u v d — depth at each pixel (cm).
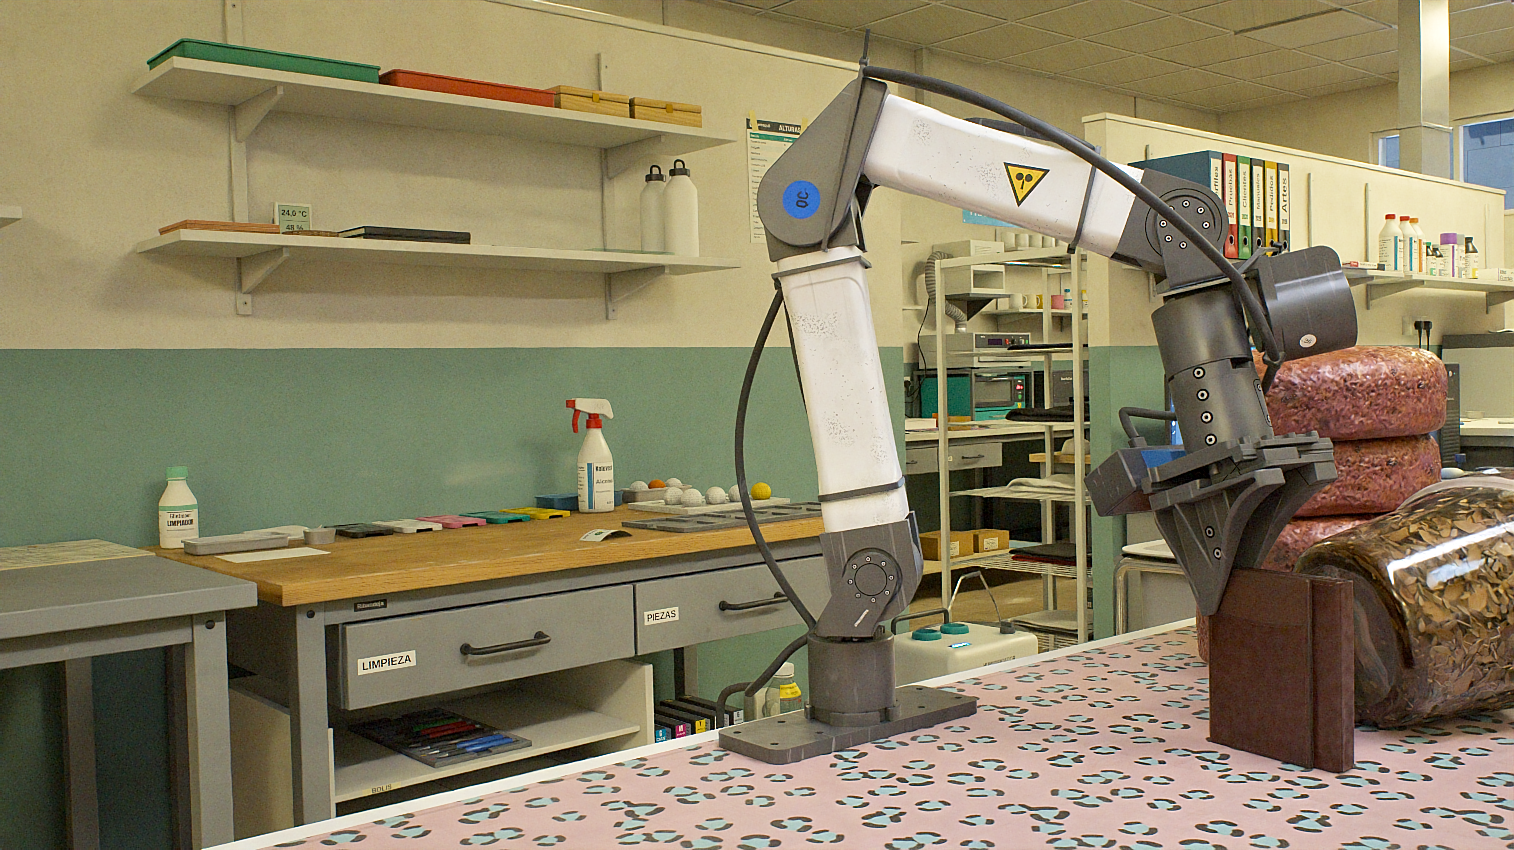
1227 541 85.2
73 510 220.0
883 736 92.1
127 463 225.4
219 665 165.9
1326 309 85.2
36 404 216.2
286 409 243.4
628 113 270.5
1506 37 757.2
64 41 218.6
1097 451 419.8
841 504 91.5
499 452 272.6
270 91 222.5
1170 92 883.7
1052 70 810.8
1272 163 422.8
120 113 224.3
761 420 319.7
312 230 226.4
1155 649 119.4
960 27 705.2
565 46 282.4
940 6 664.3
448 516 254.6
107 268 223.1
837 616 90.8
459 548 212.3
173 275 230.1
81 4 220.2
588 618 211.9
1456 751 85.7
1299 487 84.4
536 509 264.4
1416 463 104.6
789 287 91.7
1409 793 77.5
